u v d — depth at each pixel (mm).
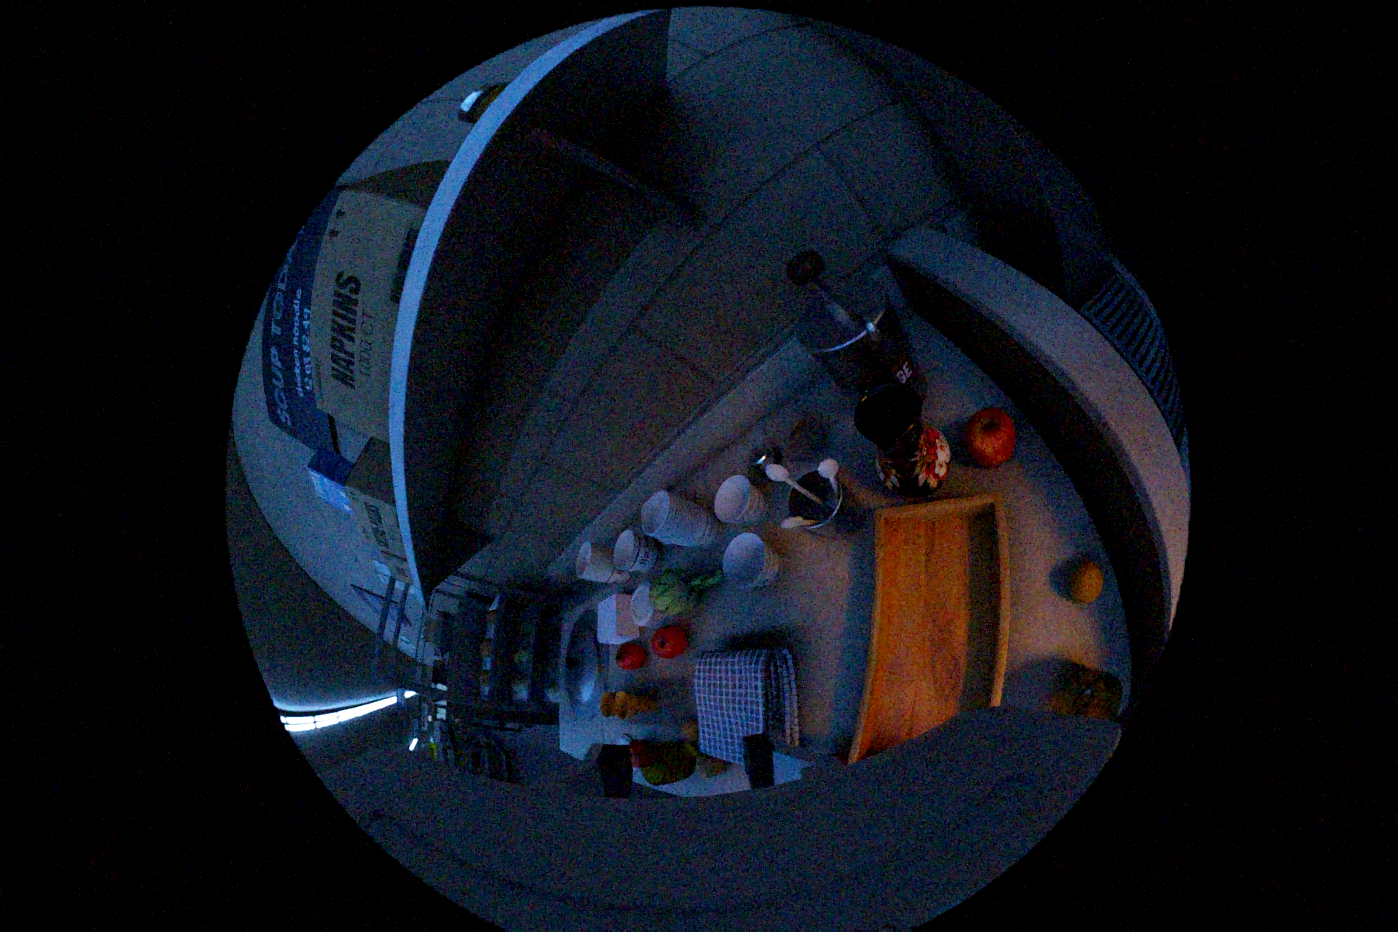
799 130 218
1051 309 150
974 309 263
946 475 296
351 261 88
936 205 279
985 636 221
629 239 343
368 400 199
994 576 237
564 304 406
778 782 79
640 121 202
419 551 437
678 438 659
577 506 839
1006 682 187
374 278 114
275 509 531
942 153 192
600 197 285
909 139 192
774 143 239
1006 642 180
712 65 129
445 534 802
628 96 126
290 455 398
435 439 335
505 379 490
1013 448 260
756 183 291
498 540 949
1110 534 144
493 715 1094
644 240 348
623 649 613
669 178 278
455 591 1362
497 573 1177
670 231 342
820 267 256
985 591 239
